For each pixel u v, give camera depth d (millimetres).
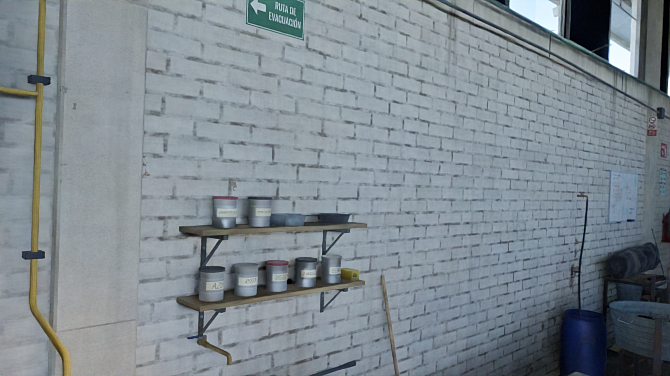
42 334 1813
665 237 7249
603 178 5634
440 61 3438
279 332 2559
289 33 2529
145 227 2060
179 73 2143
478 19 3591
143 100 1985
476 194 3802
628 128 6147
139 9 1963
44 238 1808
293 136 2577
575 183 5099
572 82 4953
